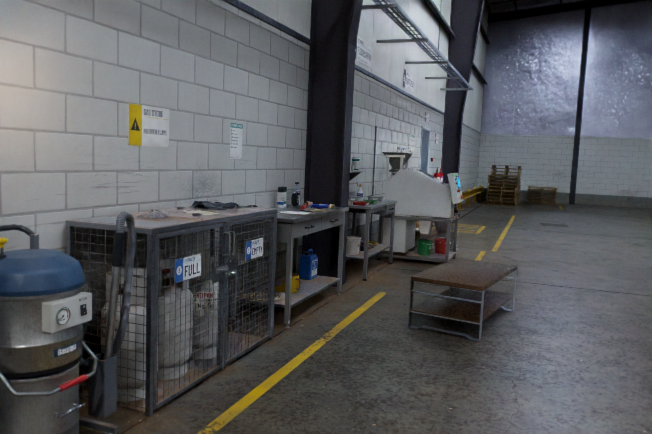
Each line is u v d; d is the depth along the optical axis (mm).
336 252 6406
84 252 3334
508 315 5422
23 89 2864
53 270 2330
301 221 4818
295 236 4722
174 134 4059
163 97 3912
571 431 3094
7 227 2680
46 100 3000
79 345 2489
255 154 5226
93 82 3302
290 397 3376
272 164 5571
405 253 8782
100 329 3506
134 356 3174
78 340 2476
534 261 8551
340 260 5901
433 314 4751
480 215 15768
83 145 3264
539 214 16914
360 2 6141
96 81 3320
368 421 3110
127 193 3643
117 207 3566
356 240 6861
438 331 4815
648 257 9425
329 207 5685
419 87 11654
